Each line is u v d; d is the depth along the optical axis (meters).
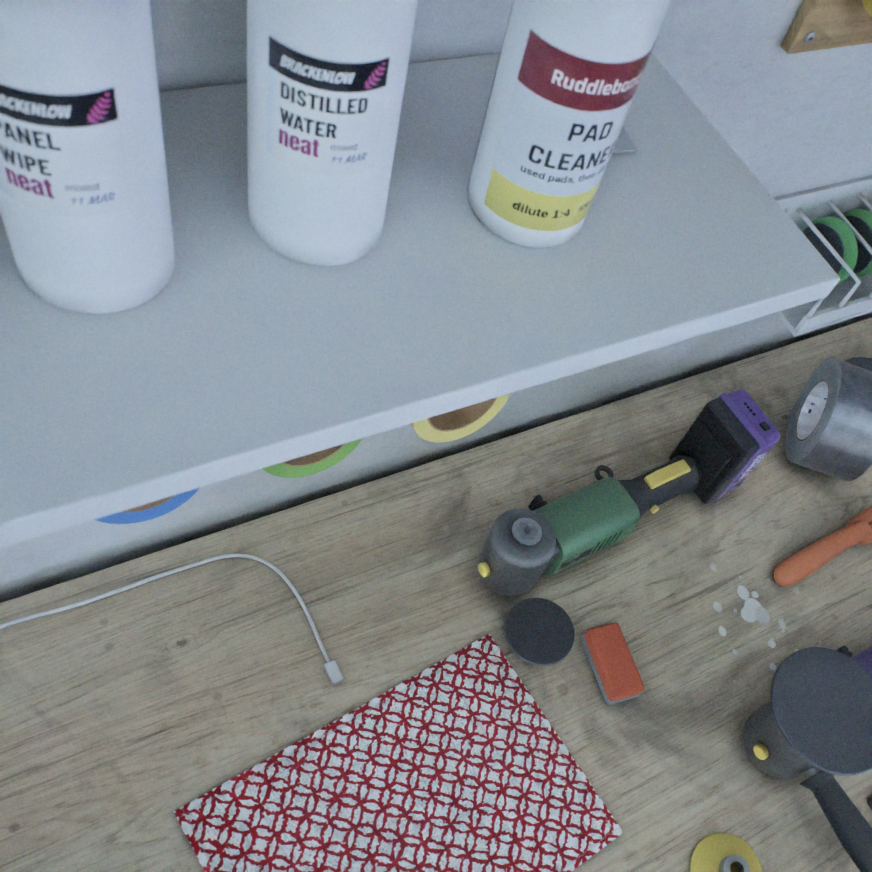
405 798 0.844
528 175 0.486
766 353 1.269
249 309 0.460
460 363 0.475
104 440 0.404
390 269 0.497
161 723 0.829
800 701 0.859
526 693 0.925
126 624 0.867
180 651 0.866
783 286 0.569
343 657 0.902
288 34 0.376
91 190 0.374
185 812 0.793
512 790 0.872
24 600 0.855
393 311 0.482
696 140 0.625
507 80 0.459
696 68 0.736
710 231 0.579
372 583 0.950
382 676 0.902
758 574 1.075
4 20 0.312
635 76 0.449
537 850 0.849
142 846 0.776
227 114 0.527
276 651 0.889
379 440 0.988
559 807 0.874
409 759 0.863
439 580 0.970
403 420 0.463
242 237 0.483
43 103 0.336
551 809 0.871
